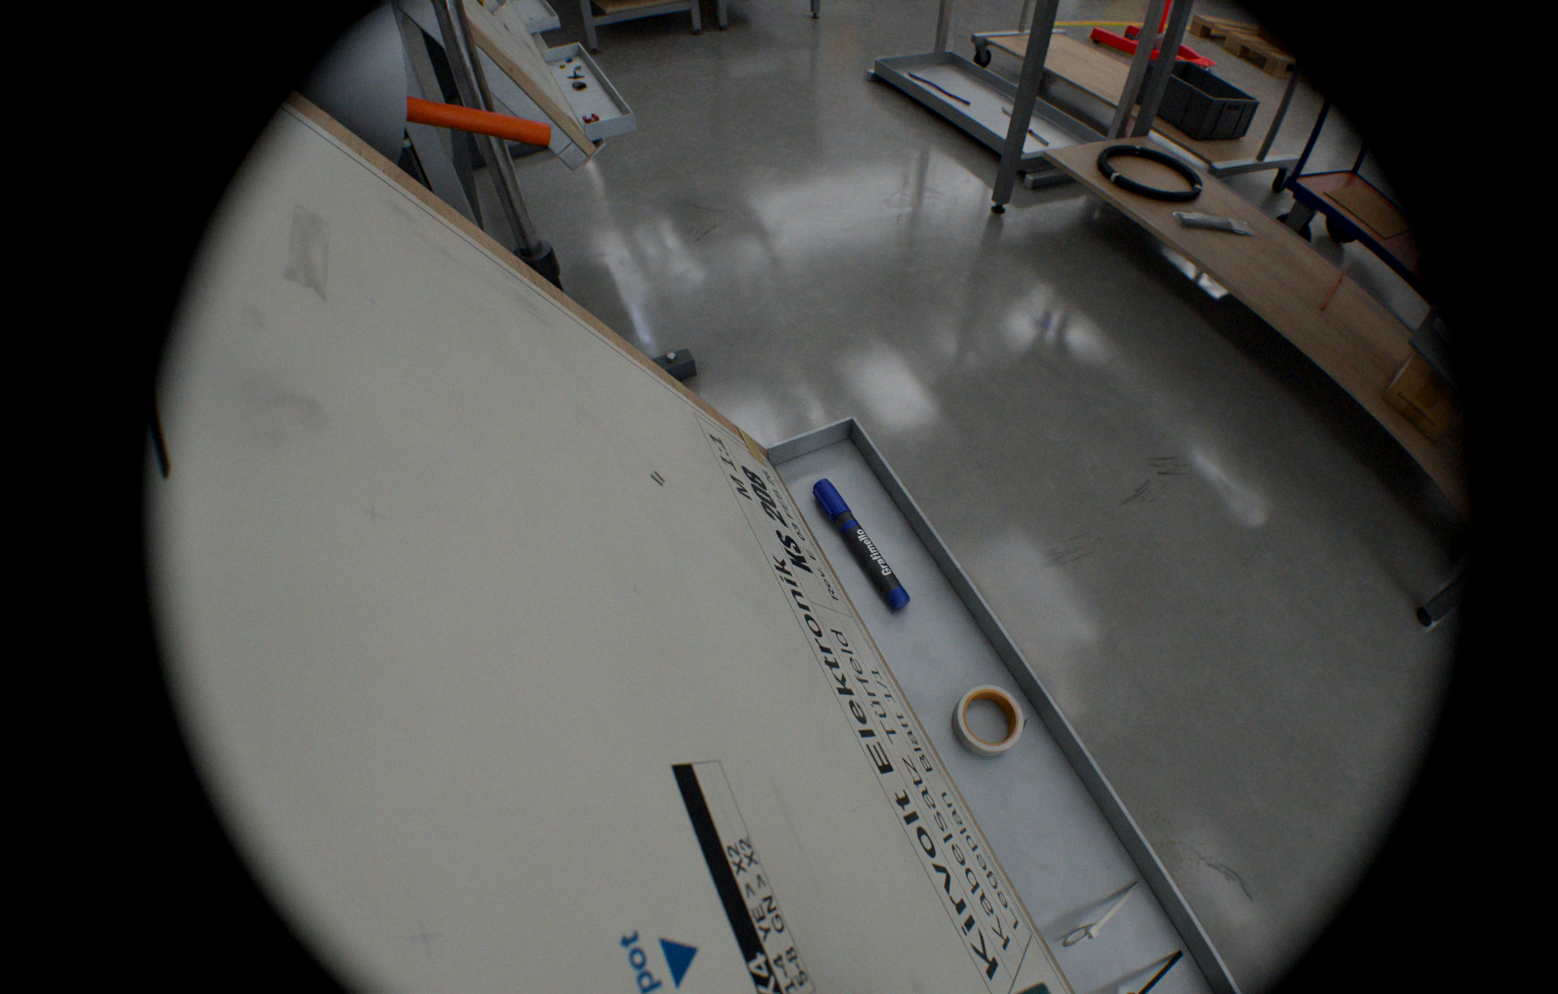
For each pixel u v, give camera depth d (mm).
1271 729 958
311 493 126
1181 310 1622
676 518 297
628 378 371
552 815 130
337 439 142
